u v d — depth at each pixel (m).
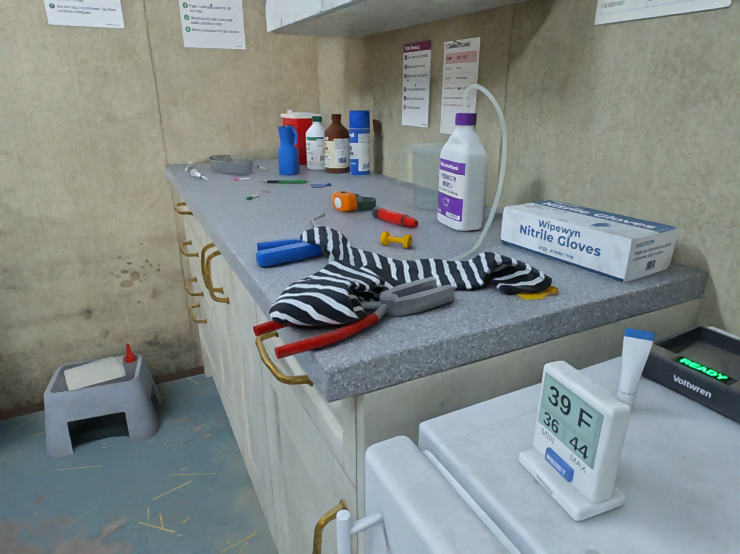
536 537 0.369
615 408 0.354
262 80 1.890
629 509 0.394
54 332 1.842
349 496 0.603
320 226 0.851
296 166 1.598
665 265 0.741
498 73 1.071
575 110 0.909
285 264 0.769
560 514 0.389
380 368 0.507
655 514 0.389
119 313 1.925
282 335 0.611
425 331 0.554
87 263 1.818
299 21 1.268
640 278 0.713
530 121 1.011
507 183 1.101
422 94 1.338
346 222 1.018
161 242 1.912
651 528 0.376
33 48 1.553
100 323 1.905
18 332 1.788
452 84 1.216
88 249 1.805
